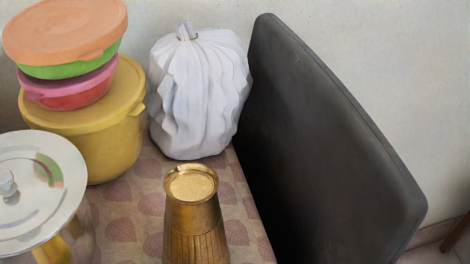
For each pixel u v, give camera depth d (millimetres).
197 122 615
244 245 557
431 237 1423
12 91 714
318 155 522
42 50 455
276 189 637
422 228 1374
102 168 585
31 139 502
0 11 619
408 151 1087
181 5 699
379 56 865
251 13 739
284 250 631
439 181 1223
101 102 556
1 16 624
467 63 941
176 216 455
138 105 564
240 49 608
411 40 858
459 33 876
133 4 677
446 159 1161
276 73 606
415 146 1082
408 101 970
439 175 1202
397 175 405
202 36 591
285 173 605
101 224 574
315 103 527
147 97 796
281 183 619
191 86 575
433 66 920
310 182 544
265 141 654
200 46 580
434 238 1436
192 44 573
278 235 648
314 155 531
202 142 652
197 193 454
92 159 567
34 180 456
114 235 562
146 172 647
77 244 453
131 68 614
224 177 644
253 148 699
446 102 1007
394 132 1025
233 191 625
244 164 741
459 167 1208
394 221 394
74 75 493
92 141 546
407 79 925
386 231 405
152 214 591
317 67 538
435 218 1362
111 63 538
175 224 462
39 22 511
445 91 981
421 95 968
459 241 1443
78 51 464
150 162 663
